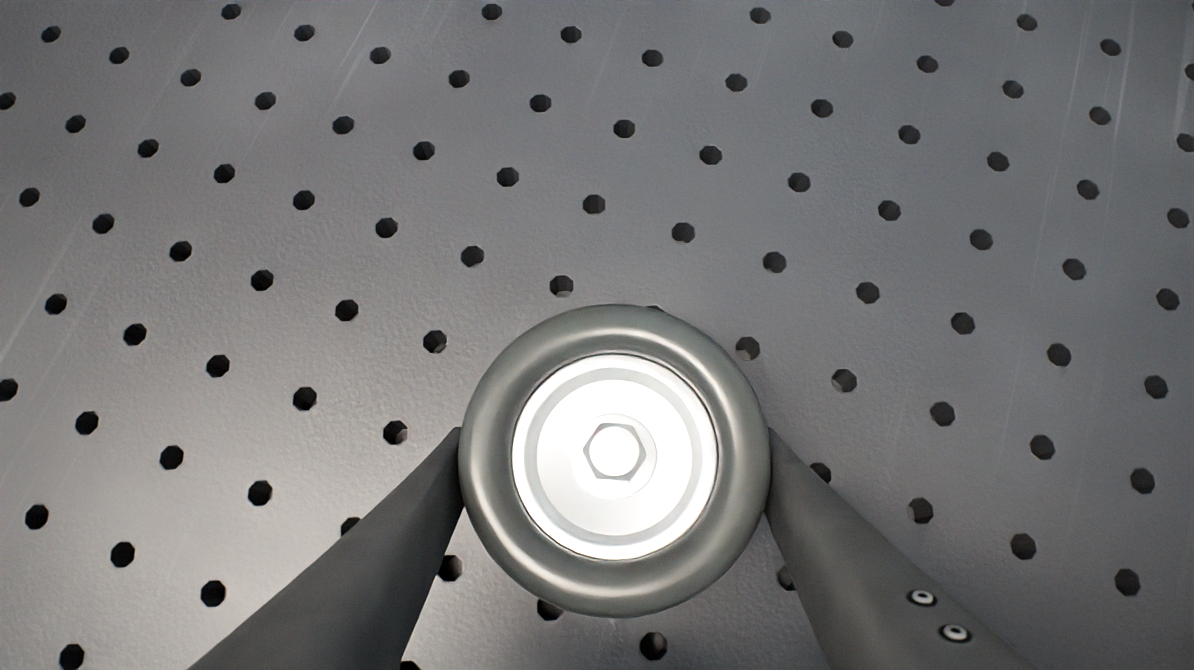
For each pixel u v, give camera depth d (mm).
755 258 204
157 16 232
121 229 210
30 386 197
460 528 184
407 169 214
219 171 217
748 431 145
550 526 145
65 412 194
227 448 191
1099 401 191
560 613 189
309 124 219
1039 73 221
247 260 207
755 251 205
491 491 142
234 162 216
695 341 151
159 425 193
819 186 211
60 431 193
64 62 228
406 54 226
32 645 177
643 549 144
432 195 212
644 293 202
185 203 212
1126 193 209
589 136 217
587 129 217
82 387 196
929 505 186
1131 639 174
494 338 199
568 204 210
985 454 188
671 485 151
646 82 222
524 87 222
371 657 96
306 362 198
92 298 204
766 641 176
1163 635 174
